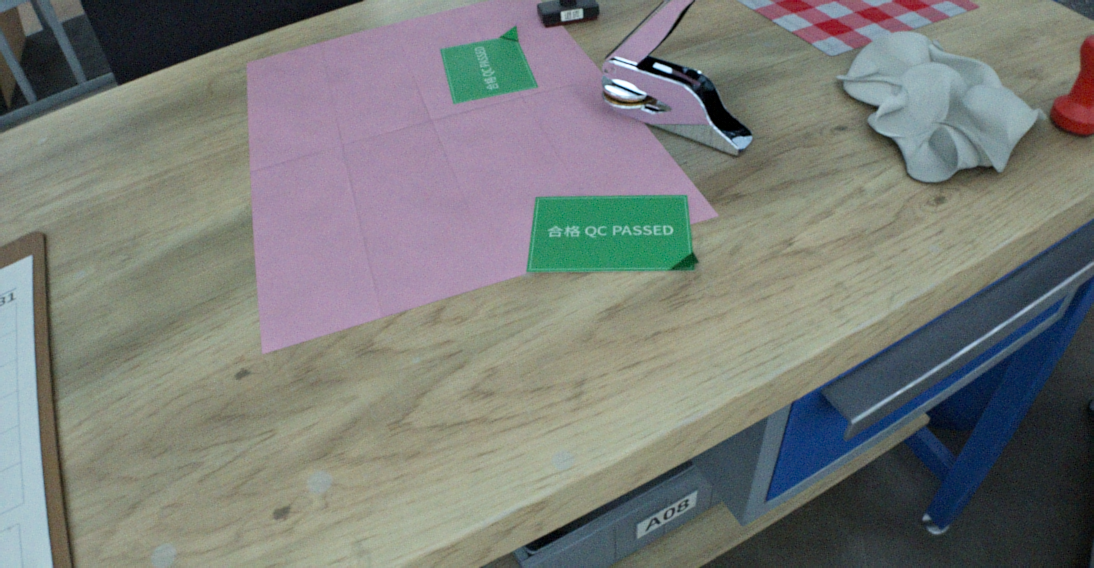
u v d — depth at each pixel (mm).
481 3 727
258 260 480
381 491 354
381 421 384
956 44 620
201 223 514
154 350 430
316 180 537
